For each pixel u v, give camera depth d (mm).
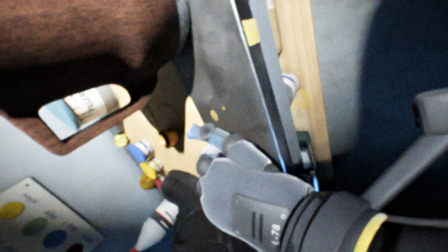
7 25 87
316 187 418
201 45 202
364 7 724
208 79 226
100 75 137
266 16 315
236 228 118
